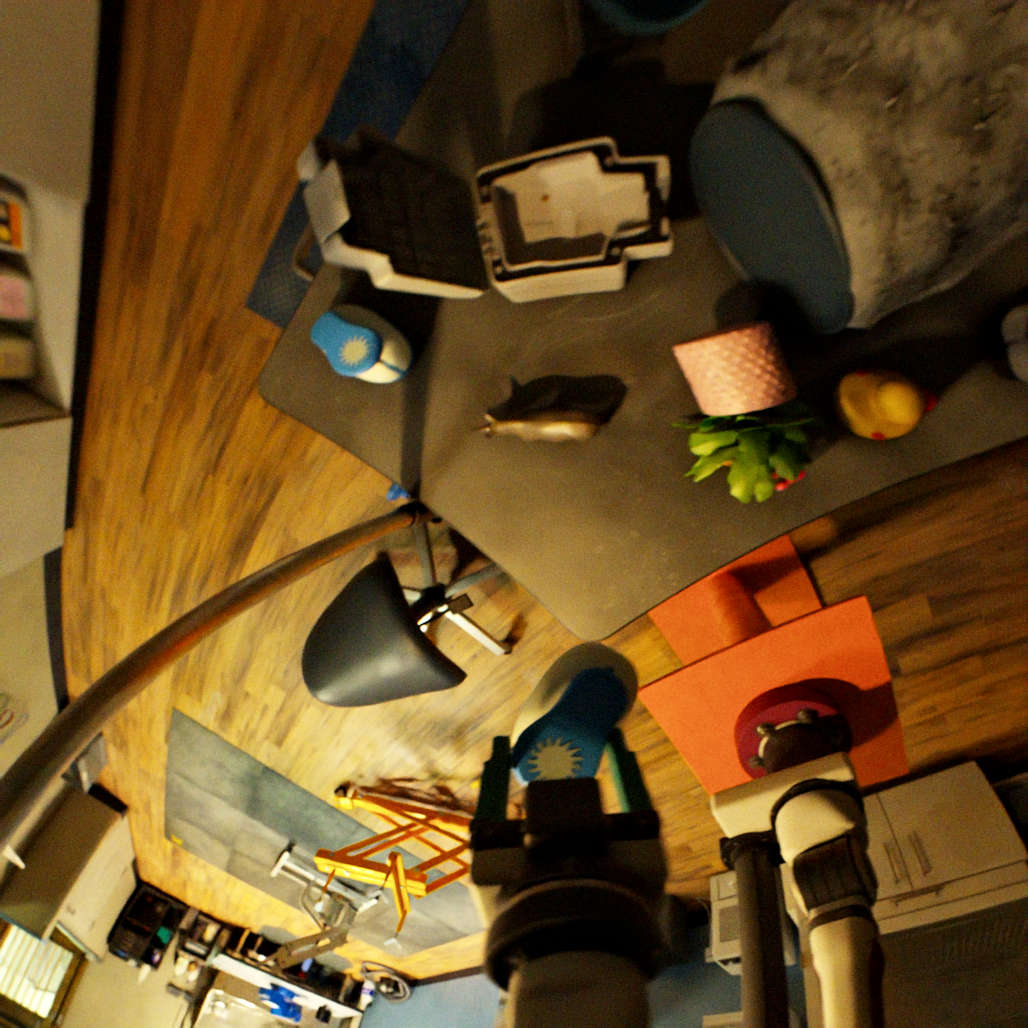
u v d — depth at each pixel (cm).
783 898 190.5
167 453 52.4
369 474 73.9
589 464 30.7
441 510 36.7
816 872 39.7
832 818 41.1
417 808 195.6
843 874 37.5
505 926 14.4
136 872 337.5
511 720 150.4
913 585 75.9
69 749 12.7
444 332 16.6
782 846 46.2
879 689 46.2
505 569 43.4
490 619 115.5
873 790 142.1
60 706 137.8
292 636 122.9
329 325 12.1
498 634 120.0
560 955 13.8
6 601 59.2
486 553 41.7
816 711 48.1
